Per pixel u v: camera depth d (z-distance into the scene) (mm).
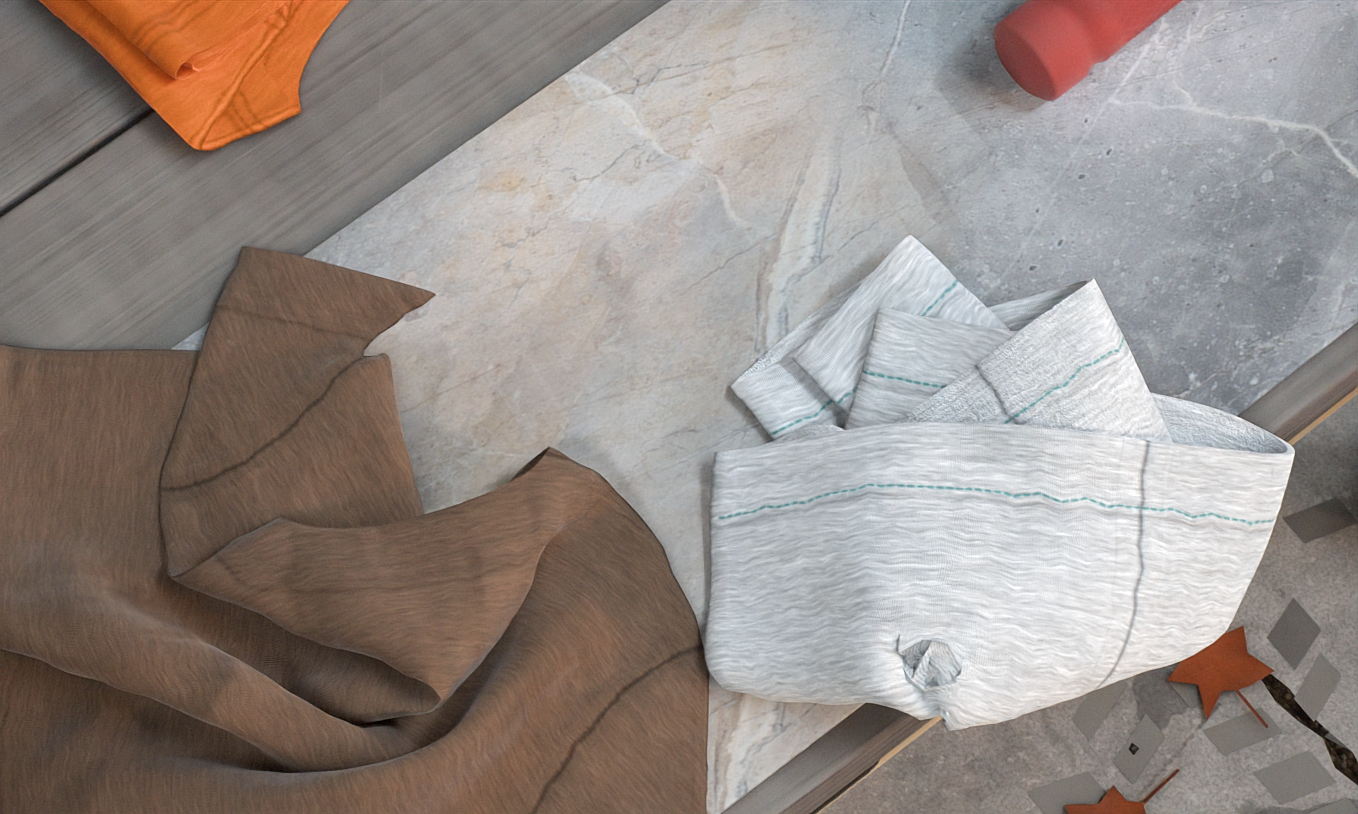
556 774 960
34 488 993
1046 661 943
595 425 1002
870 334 997
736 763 964
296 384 998
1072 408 965
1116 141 1036
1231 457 972
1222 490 973
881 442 967
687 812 957
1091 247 1023
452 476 996
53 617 954
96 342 1015
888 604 940
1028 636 942
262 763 961
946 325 986
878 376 989
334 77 1047
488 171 1032
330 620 958
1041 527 954
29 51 1050
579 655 966
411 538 970
